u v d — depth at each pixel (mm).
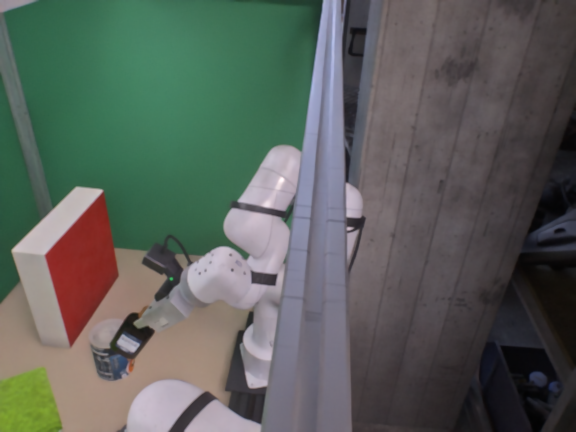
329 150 343
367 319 1601
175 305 837
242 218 821
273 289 961
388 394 1794
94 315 1303
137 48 1209
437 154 1274
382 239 1428
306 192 290
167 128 1316
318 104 417
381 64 1160
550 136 1228
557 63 1133
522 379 1824
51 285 1093
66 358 1180
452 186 1321
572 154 2499
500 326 2370
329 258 237
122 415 1058
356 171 1374
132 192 1436
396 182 1325
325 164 337
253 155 1336
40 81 1278
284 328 197
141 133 1331
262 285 840
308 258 238
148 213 1471
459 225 1386
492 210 1353
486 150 1259
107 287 1370
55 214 1177
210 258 810
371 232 1417
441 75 1165
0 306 1317
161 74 1238
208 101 1265
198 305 845
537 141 1238
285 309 206
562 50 1117
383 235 1420
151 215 1474
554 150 1248
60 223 1146
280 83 1223
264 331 1035
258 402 1052
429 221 1385
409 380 1746
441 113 1214
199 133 1316
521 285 1492
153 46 1203
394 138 1258
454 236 1407
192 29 1172
